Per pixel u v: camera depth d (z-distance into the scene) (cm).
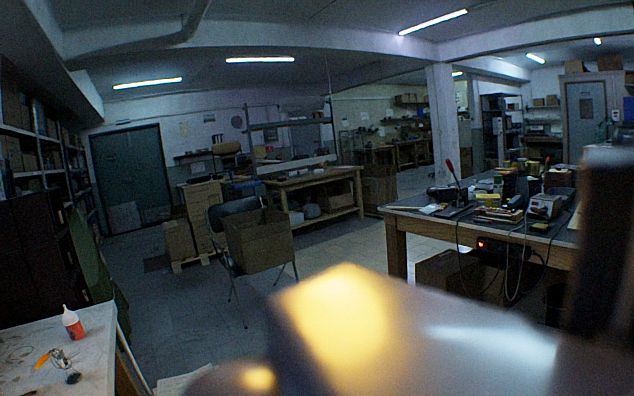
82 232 183.9
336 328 18.6
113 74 359.3
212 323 221.9
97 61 218.5
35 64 162.9
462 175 665.5
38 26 122.8
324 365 15.3
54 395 49.8
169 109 572.0
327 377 14.4
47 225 89.2
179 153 596.1
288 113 727.6
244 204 254.7
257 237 202.4
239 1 245.6
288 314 20.9
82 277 117.5
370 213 464.6
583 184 12.6
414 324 17.8
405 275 184.8
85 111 373.4
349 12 311.5
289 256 217.3
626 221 11.0
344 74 666.1
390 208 171.2
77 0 158.1
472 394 11.6
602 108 448.8
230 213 247.7
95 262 177.3
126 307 231.0
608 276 12.1
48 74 192.4
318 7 288.7
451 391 12.1
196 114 605.7
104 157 517.0
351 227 425.3
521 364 12.5
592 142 483.5
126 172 542.3
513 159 636.6
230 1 241.7
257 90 675.6
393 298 21.2
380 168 440.4
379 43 381.9
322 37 332.6
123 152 537.9
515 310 184.5
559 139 637.0
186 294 273.8
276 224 207.2
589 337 13.1
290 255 217.6
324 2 277.3
